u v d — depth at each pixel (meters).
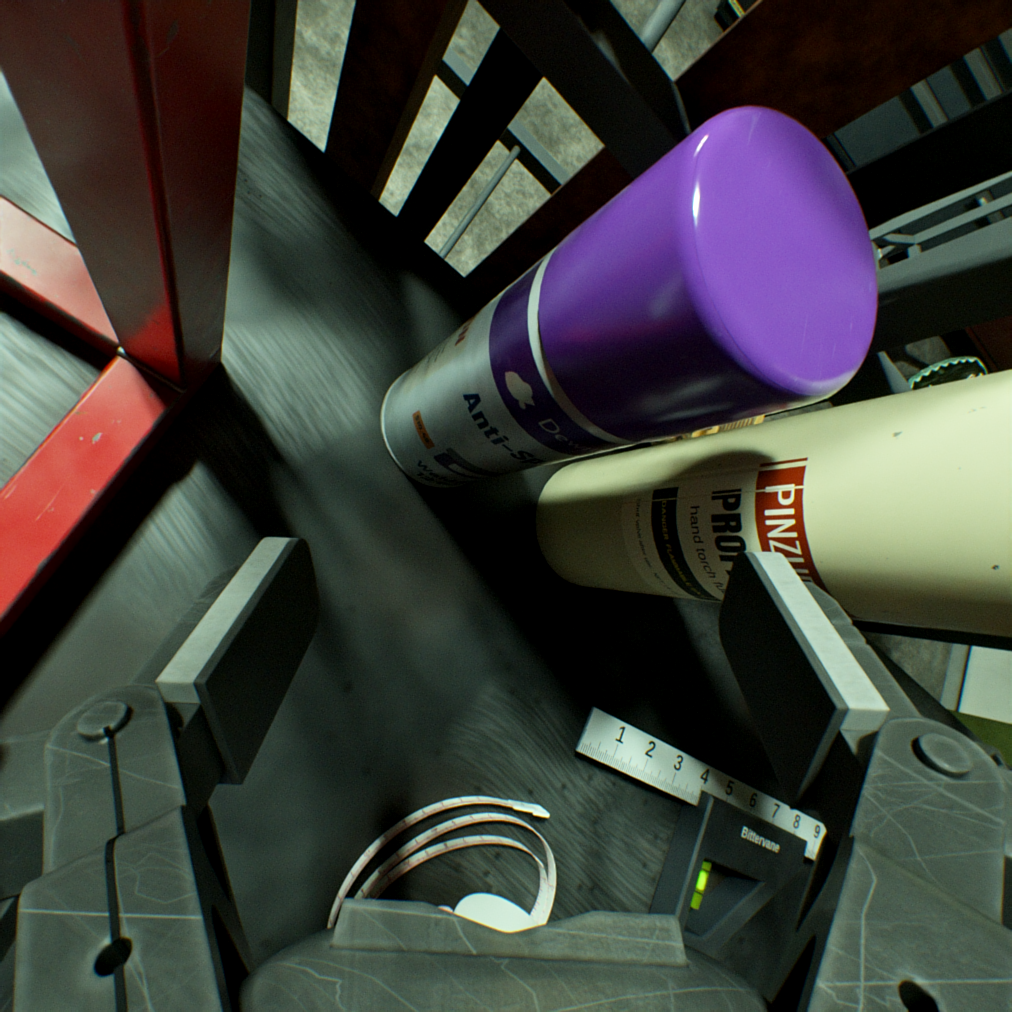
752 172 0.108
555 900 0.303
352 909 0.051
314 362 0.262
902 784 0.060
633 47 0.202
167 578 0.228
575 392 0.143
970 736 0.529
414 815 0.267
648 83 0.205
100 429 0.200
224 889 0.068
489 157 1.383
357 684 0.261
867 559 0.156
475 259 1.342
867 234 0.127
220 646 0.078
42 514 0.190
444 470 0.247
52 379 0.215
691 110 0.215
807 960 0.053
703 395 0.120
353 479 0.267
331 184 0.272
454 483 0.272
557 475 0.312
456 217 1.326
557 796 0.308
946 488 0.137
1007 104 0.165
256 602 0.086
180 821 0.051
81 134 0.087
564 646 0.317
